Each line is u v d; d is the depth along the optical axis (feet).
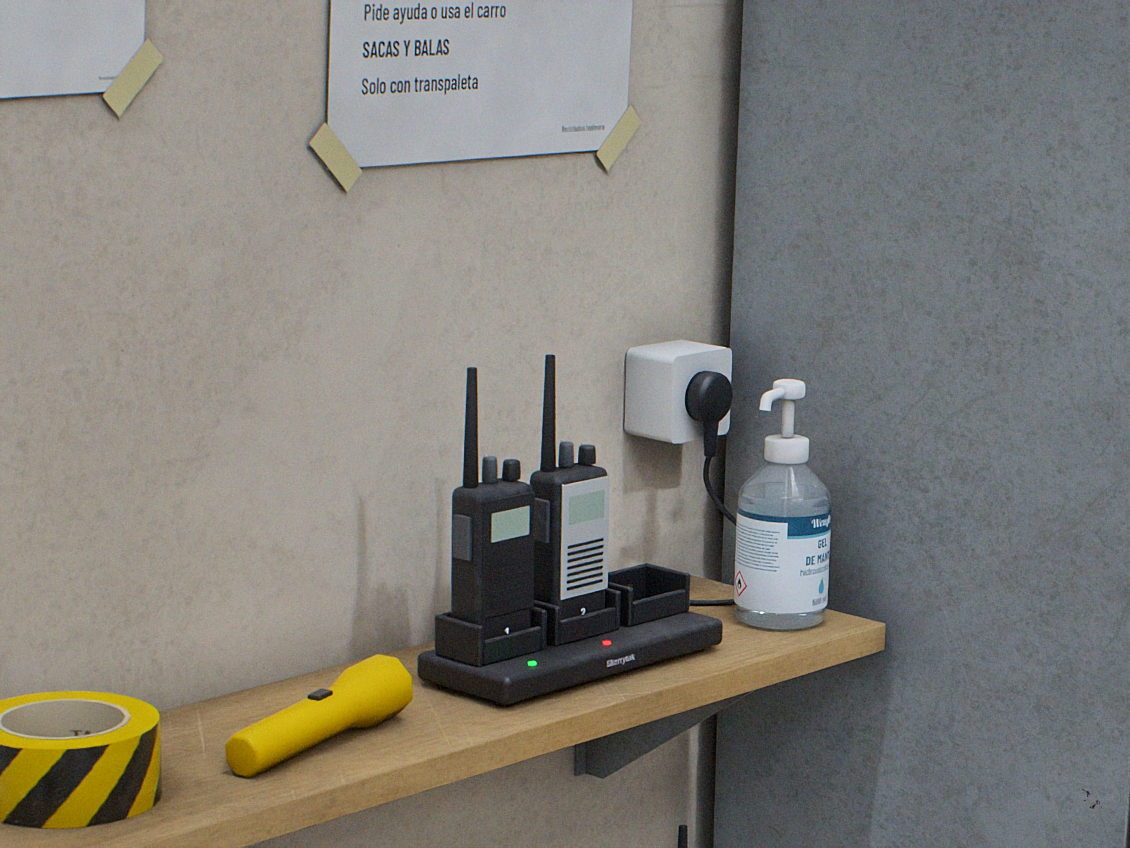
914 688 7.210
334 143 6.166
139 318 5.854
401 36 6.251
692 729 7.667
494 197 6.624
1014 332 6.800
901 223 6.930
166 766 5.780
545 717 6.247
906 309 6.976
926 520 7.075
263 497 6.251
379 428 6.493
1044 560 6.889
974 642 7.066
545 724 6.206
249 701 6.238
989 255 6.796
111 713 5.621
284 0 5.970
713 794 7.802
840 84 6.950
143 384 5.903
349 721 5.987
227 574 6.214
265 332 6.148
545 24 6.612
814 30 6.962
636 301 7.109
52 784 5.358
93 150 5.654
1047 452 6.817
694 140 7.148
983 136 6.733
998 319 6.820
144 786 5.495
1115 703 6.853
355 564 6.526
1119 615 6.793
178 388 5.983
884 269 6.990
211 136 5.897
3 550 5.698
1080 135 6.572
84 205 5.669
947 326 6.913
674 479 7.381
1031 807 7.069
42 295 5.635
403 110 6.310
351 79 6.163
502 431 6.825
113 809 5.432
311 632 6.460
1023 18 6.595
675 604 6.809
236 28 5.882
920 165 6.859
